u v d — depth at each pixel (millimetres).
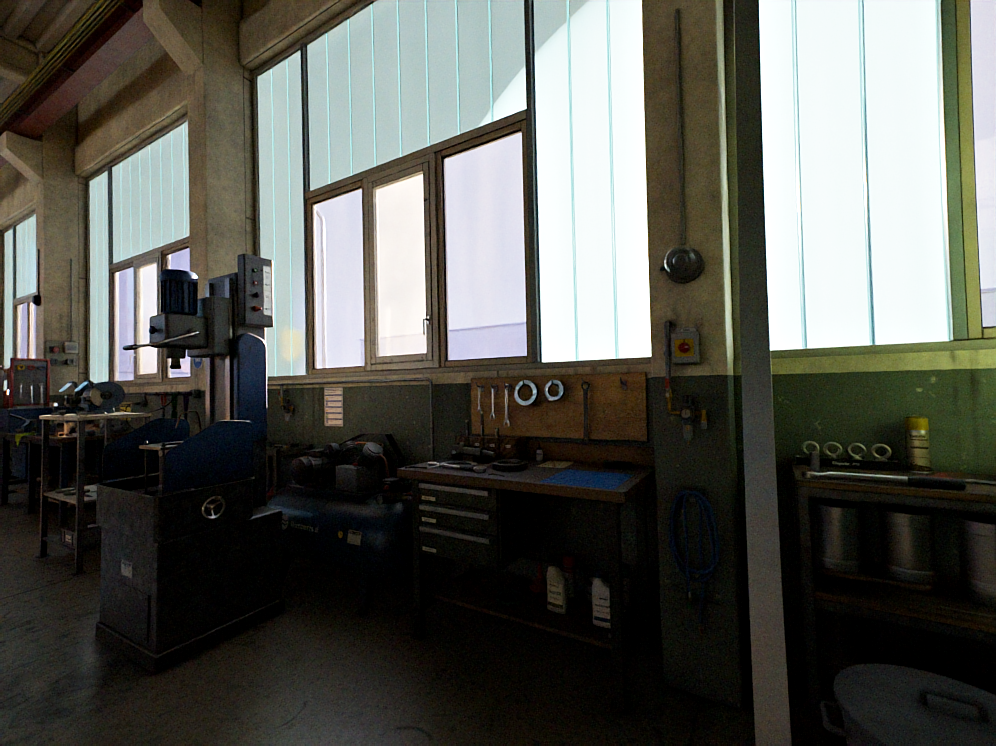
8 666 2243
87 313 6413
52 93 5193
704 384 1877
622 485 1859
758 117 1997
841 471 1772
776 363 2045
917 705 1112
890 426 1843
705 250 1884
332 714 1824
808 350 2051
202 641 2292
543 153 2779
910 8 1916
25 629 2587
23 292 7895
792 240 2106
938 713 1085
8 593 3069
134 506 2242
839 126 2026
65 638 2473
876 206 1955
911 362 1813
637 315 2466
